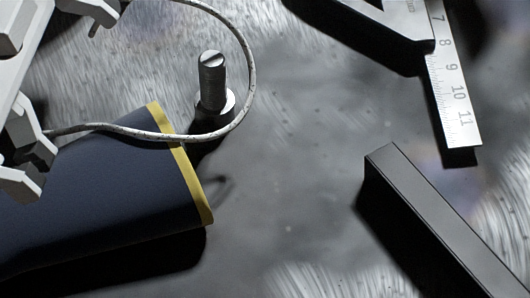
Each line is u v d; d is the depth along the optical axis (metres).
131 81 1.205
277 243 1.106
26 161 0.919
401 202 1.098
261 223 1.117
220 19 1.125
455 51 1.203
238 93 1.195
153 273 1.092
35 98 1.196
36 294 1.082
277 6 1.252
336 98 1.190
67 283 1.088
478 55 1.215
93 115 1.184
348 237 1.108
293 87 1.198
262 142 1.164
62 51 1.226
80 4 1.104
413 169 1.111
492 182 1.136
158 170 1.094
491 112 1.178
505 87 1.193
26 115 0.912
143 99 1.193
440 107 1.167
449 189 1.133
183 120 1.179
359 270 1.090
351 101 1.188
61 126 1.178
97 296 1.080
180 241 1.109
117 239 1.083
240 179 1.143
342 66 1.210
